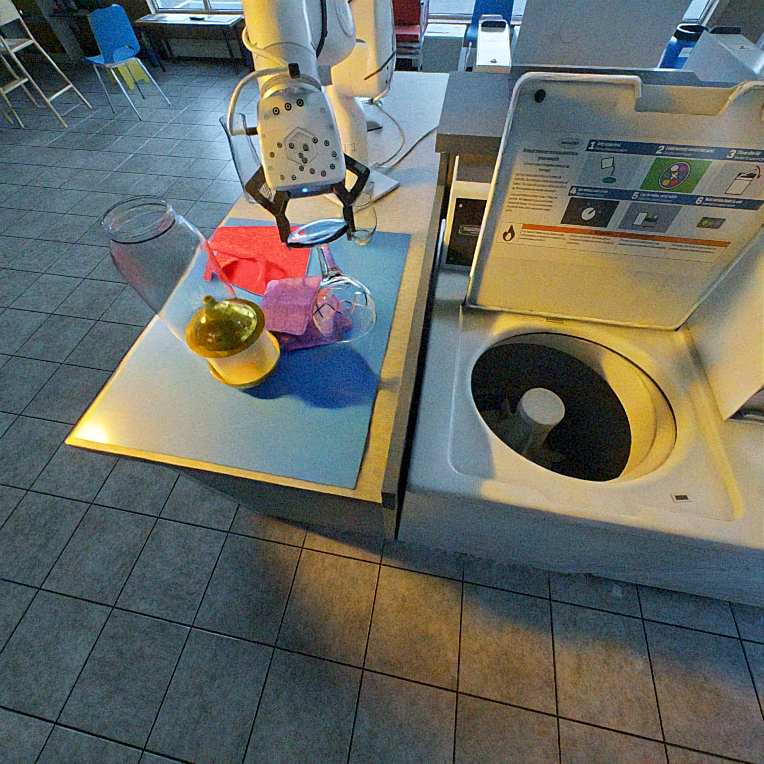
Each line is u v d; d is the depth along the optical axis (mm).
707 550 551
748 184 503
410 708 1075
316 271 828
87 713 1084
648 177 519
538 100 471
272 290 741
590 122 483
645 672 1108
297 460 576
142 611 1226
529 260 651
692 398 633
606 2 948
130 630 1197
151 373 678
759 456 556
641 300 670
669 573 890
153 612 1224
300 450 586
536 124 496
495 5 3375
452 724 1053
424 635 1172
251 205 990
